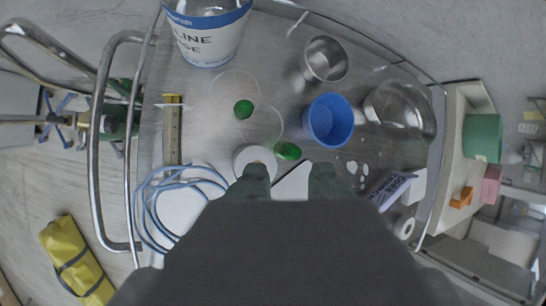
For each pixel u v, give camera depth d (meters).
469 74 0.261
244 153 0.195
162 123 0.198
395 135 0.319
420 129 0.342
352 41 0.340
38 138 0.650
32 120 0.265
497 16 0.073
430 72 0.347
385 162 0.317
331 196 0.098
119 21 0.277
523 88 0.138
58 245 0.546
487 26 0.107
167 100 0.200
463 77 0.288
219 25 0.119
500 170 0.429
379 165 0.313
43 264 0.615
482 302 0.497
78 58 0.153
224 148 0.237
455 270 1.056
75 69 0.158
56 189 0.739
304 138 0.266
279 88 0.249
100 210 0.176
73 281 0.575
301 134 0.264
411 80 0.325
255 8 0.281
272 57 0.242
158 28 0.344
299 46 0.250
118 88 0.213
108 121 0.263
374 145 0.304
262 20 0.232
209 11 0.097
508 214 1.864
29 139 0.519
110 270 0.898
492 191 0.433
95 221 0.168
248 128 0.243
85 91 0.346
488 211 2.569
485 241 2.141
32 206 0.622
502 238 1.651
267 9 0.282
